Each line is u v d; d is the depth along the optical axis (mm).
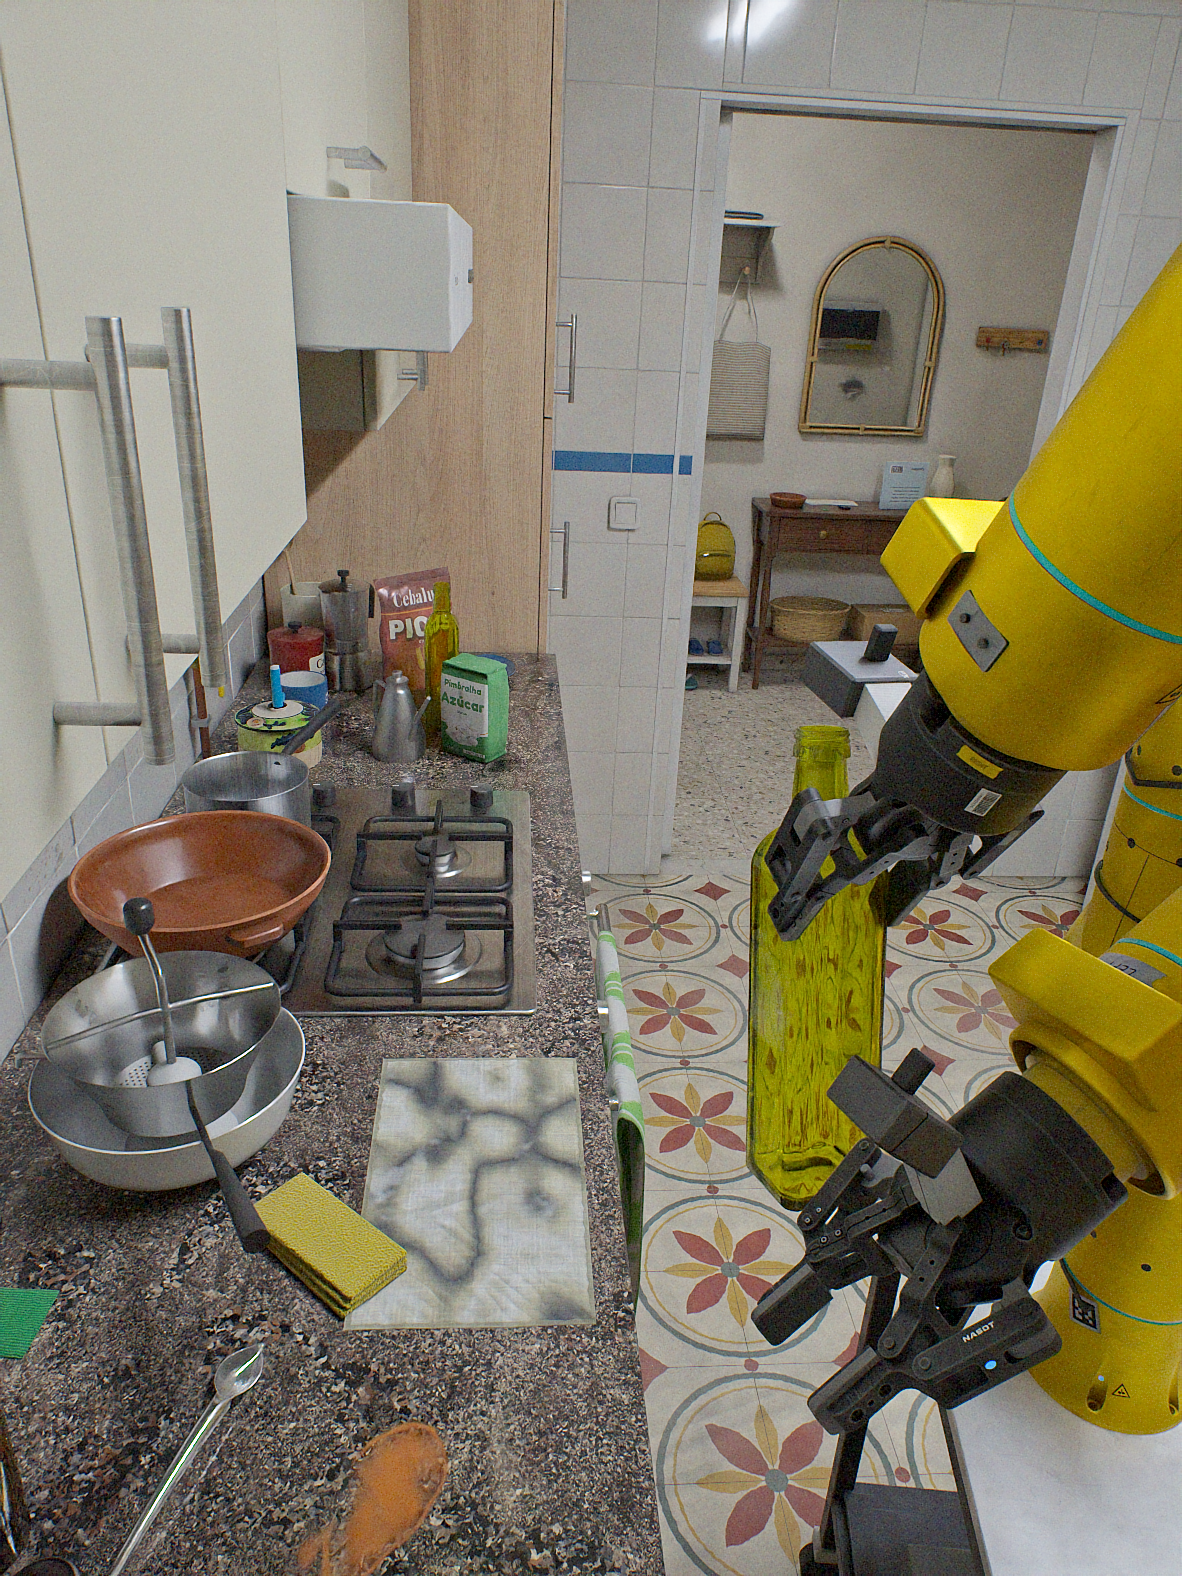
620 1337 888
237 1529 741
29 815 423
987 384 4834
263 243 813
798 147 4398
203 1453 787
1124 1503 946
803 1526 1663
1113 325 2854
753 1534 1649
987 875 3531
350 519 2323
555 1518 758
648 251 2703
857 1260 548
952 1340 470
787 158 4411
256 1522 746
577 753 3250
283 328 889
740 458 4890
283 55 878
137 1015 981
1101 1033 482
